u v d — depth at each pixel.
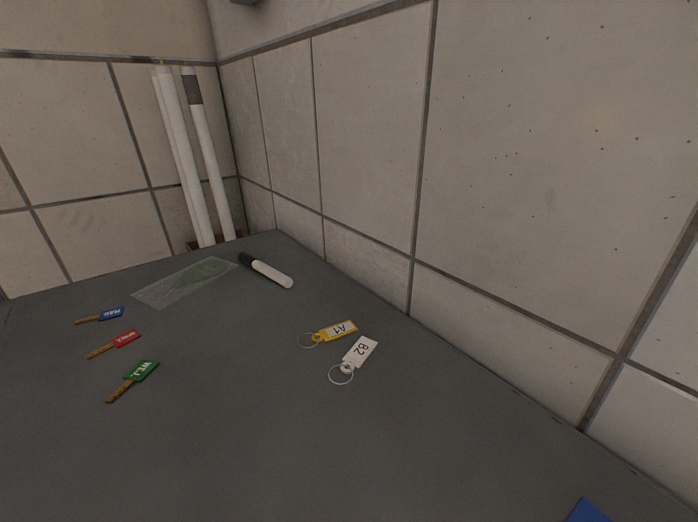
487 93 0.234
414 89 0.286
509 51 0.214
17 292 0.600
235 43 0.567
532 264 0.246
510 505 0.207
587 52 0.182
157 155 0.659
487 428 0.255
